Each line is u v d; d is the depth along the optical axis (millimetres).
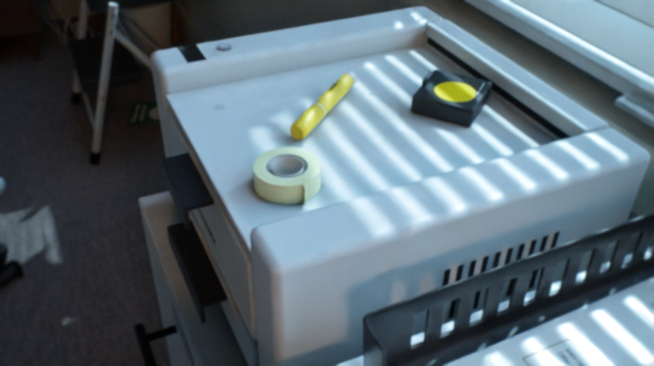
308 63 706
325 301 453
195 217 653
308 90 667
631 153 530
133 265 1573
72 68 2412
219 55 666
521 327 471
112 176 1867
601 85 696
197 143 583
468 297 434
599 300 491
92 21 2769
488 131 607
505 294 553
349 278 450
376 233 445
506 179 498
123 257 1595
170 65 646
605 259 595
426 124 616
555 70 724
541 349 450
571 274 476
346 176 546
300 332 460
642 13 613
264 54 678
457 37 712
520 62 739
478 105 613
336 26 731
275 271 419
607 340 458
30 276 1538
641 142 606
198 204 536
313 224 451
